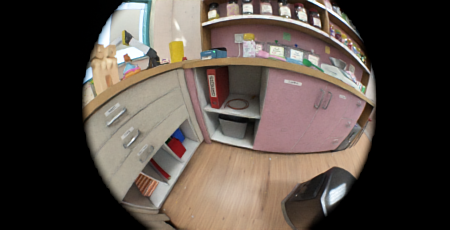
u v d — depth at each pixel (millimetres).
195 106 654
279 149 633
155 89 326
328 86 256
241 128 751
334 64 263
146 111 284
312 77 287
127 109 181
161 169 453
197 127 759
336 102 258
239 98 819
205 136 857
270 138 591
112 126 100
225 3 427
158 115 360
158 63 408
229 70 812
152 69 273
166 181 394
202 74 598
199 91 598
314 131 424
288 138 537
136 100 226
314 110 361
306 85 322
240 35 581
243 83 840
